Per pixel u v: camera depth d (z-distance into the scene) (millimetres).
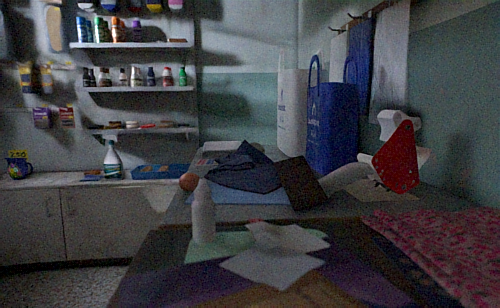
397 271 415
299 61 2220
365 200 695
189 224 582
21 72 2048
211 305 331
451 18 734
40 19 2085
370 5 1128
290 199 652
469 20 684
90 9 2047
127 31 2135
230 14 2189
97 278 1914
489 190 640
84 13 2097
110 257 1990
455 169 731
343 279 382
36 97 2159
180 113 2249
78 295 1754
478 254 428
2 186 1898
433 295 362
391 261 439
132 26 2133
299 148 1166
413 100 886
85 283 1865
